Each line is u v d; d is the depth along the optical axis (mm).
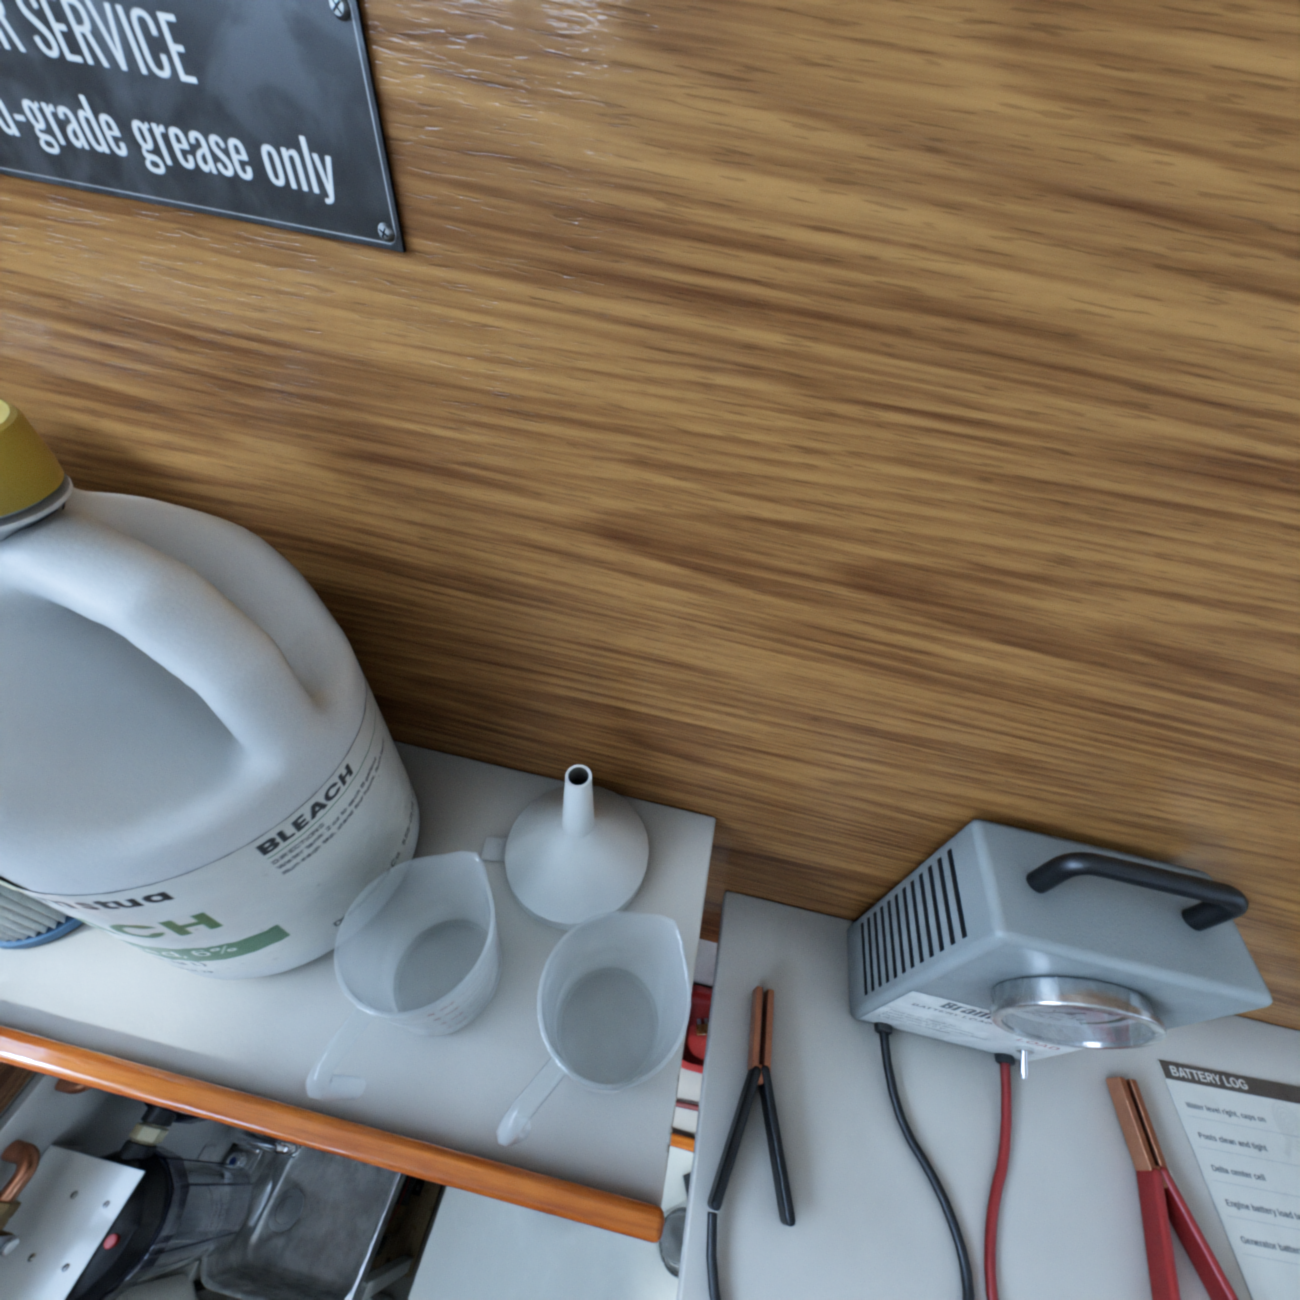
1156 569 218
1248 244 149
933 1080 438
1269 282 153
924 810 367
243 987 317
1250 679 246
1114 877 288
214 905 241
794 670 297
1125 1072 458
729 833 443
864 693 300
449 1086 298
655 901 377
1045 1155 414
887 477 213
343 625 346
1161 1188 393
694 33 141
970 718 297
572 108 156
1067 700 275
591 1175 280
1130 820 333
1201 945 305
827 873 459
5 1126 534
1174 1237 391
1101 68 133
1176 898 323
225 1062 293
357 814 283
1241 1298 374
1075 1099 440
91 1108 621
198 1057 293
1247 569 211
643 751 382
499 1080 302
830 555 243
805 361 190
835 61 140
